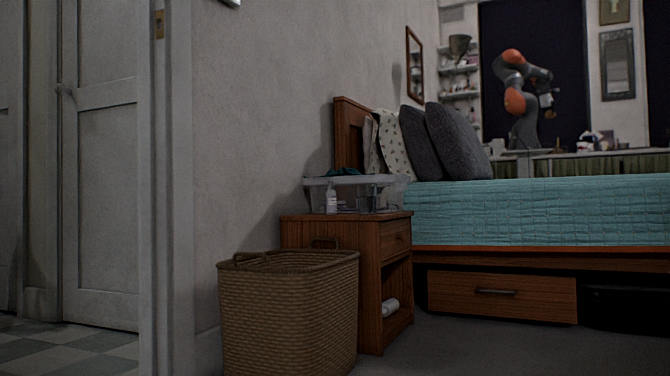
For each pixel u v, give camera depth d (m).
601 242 1.524
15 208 2.071
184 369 1.162
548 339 1.530
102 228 1.810
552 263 1.634
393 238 1.554
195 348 1.195
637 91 3.712
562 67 3.998
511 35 4.196
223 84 1.369
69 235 1.889
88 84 1.869
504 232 1.667
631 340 1.500
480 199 1.728
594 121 3.846
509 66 3.362
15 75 2.094
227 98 1.384
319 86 1.970
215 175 1.320
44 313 1.923
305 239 1.533
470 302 1.768
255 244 1.490
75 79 1.894
